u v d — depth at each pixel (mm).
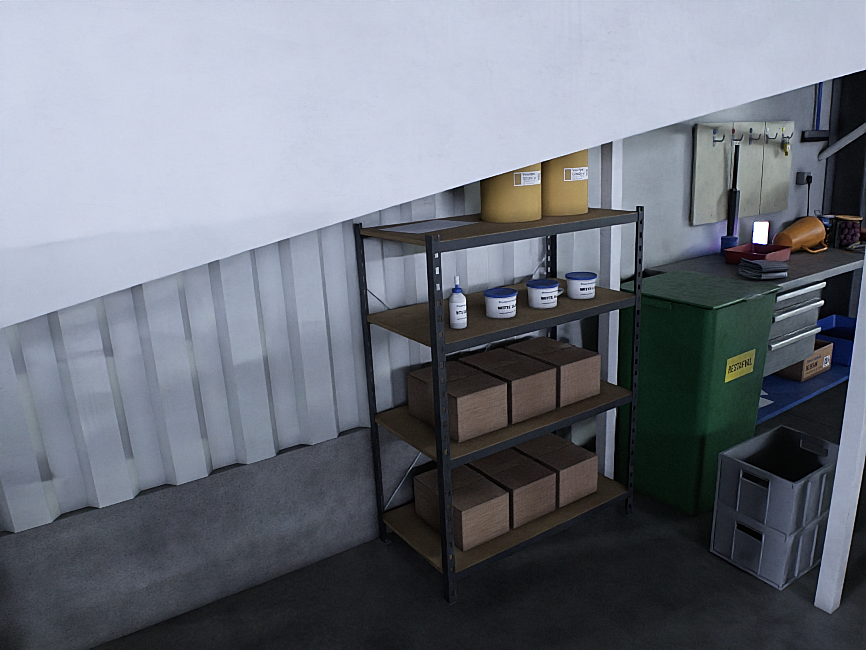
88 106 632
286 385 2385
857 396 1917
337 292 2423
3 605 1956
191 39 671
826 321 4170
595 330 3185
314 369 2394
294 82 740
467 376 2417
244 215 740
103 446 2037
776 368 3027
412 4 800
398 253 2533
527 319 2267
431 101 842
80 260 656
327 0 741
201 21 672
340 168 793
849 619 2077
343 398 2528
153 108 665
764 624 2092
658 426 2756
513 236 2110
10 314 630
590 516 2778
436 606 2285
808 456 2463
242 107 714
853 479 1971
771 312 2654
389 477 2680
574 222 2247
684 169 3318
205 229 719
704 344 2475
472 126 885
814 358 3579
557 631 2133
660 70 1065
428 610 2267
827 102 3973
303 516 2492
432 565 2513
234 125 713
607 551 2535
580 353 2601
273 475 2388
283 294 2309
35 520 1965
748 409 2737
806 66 1303
